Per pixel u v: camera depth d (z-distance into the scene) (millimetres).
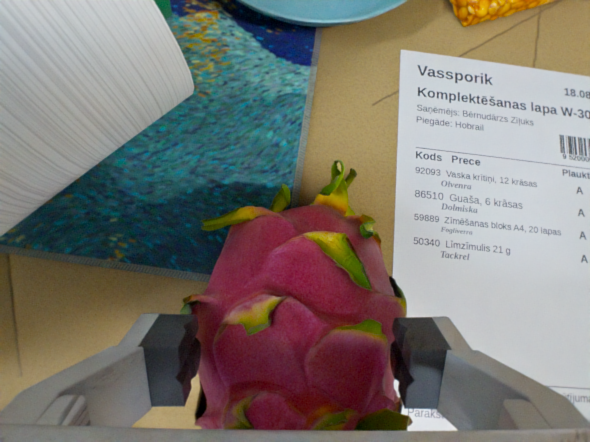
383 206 197
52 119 121
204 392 110
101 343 173
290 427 84
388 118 207
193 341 99
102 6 113
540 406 68
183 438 52
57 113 121
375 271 123
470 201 200
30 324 173
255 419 87
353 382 93
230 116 198
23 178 128
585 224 202
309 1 211
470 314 188
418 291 188
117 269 181
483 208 200
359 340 96
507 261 195
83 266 180
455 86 214
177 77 144
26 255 176
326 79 210
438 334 92
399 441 52
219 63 204
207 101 199
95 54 117
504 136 210
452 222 197
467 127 209
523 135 211
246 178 191
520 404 68
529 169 207
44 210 181
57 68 113
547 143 211
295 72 206
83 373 75
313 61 208
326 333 94
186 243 182
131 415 85
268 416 86
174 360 87
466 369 82
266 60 206
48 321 174
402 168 202
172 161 191
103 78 123
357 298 107
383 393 99
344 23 189
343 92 209
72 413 65
